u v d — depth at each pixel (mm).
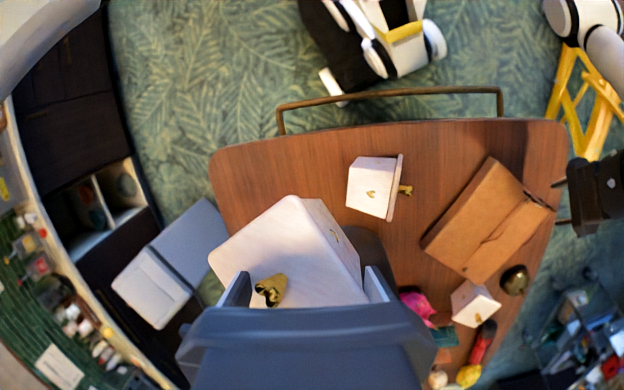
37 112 772
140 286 1045
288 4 1025
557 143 329
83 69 1027
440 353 550
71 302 1059
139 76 1329
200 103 1356
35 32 57
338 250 175
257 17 1079
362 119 1241
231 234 579
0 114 560
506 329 571
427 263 513
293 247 162
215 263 184
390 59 585
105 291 1187
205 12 1093
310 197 495
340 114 1252
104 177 1637
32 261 867
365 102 1198
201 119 1402
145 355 1366
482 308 448
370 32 681
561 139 323
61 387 935
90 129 1152
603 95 451
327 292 159
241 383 70
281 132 497
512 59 892
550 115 862
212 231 1523
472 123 367
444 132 387
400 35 488
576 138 680
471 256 440
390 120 1213
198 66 1252
